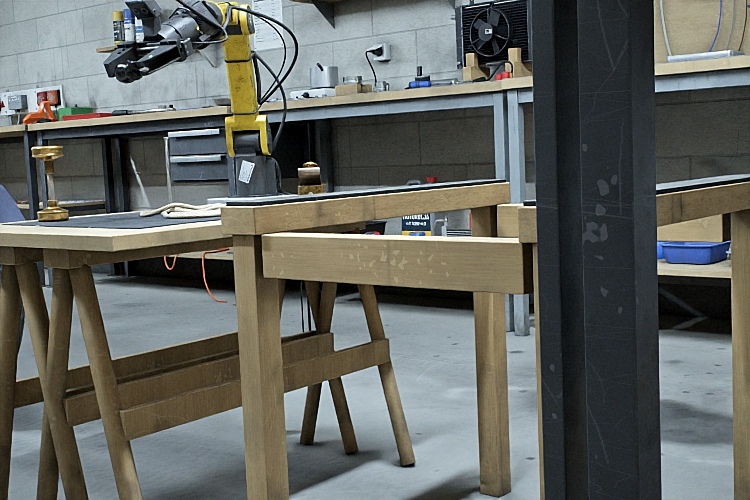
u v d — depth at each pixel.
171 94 5.526
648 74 0.696
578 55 0.699
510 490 1.922
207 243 1.811
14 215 2.483
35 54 6.331
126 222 1.750
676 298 3.769
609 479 0.717
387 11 4.505
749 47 3.483
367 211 1.546
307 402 2.257
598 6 0.685
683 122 3.682
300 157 4.828
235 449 2.283
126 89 5.778
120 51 1.699
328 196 1.479
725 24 3.527
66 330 1.663
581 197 0.709
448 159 4.374
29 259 1.713
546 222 0.728
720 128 3.597
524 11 3.815
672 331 3.459
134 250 1.687
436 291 4.492
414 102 3.747
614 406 0.708
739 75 2.920
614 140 0.687
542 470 1.116
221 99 4.480
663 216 1.224
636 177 0.686
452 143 4.352
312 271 1.315
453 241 1.164
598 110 0.693
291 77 4.929
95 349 1.598
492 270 1.133
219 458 2.220
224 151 4.505
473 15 3.963
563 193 0.726
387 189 1.609
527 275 1.114
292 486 2.010
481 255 1.141
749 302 1.550
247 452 1.432
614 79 0.683
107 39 5.842
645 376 0.707
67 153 6.223
